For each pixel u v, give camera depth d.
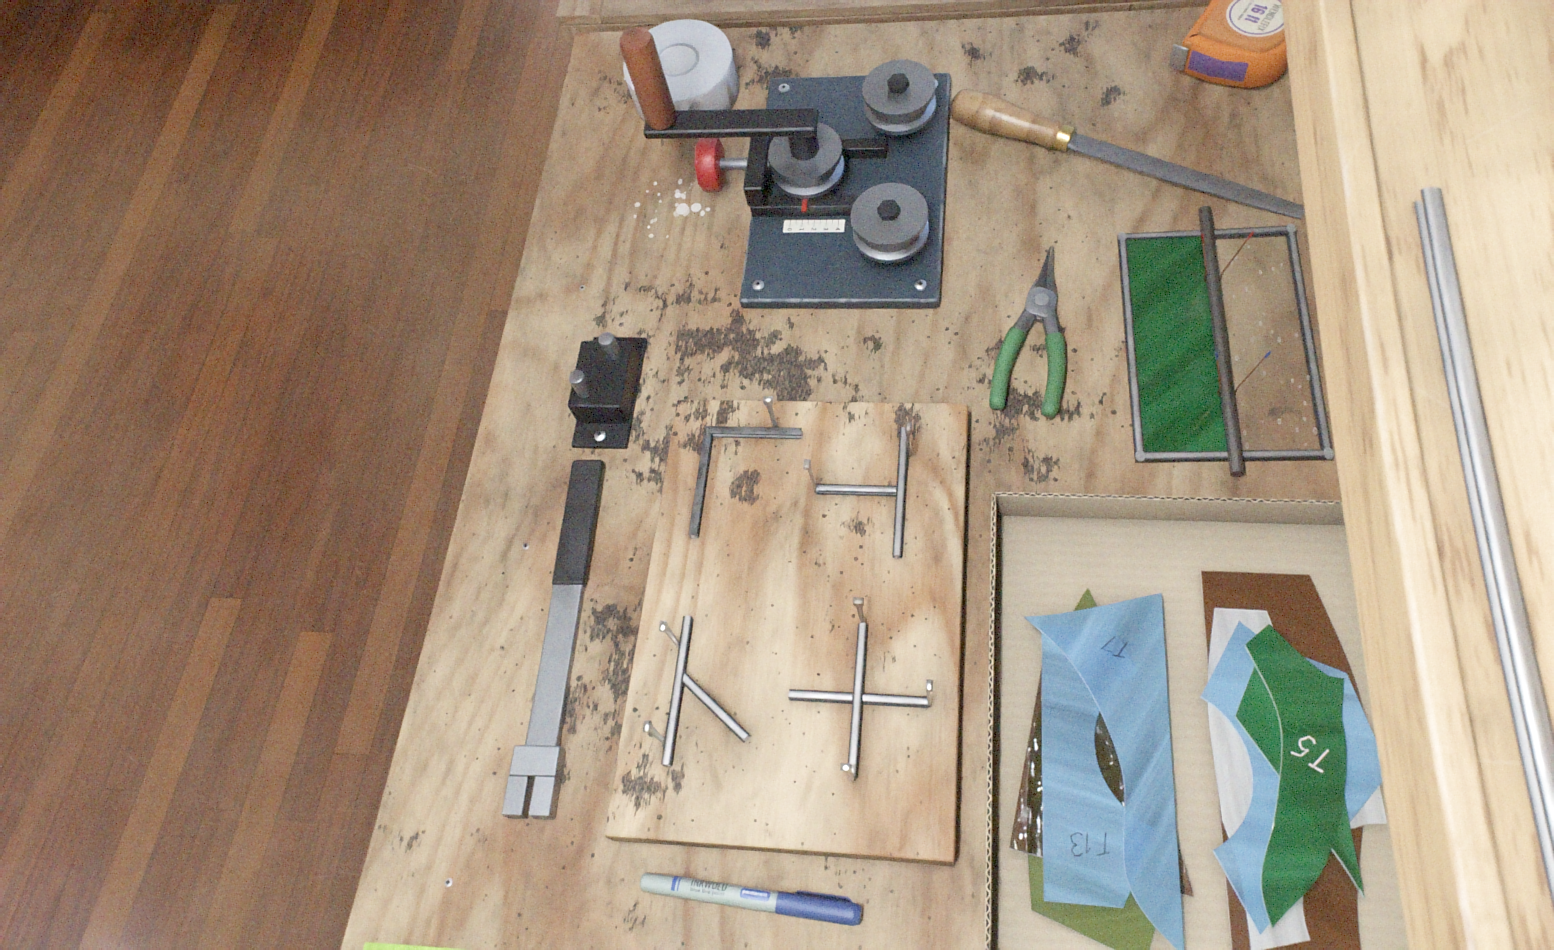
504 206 2.171
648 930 0.693
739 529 0.789
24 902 1.664
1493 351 0.270
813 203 0.909
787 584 0.765
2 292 2.218
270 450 1.976
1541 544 0.248
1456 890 0.210
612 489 0.838
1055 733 0.703
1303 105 0.323
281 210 2.234
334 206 2.223
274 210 2.237
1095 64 0.969
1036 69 0.975
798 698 0.722
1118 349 0.838
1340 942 0.638
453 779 0.752
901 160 0.933
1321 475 0.773
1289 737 0.679
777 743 0.716
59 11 2.583
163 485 1.969
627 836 0.702
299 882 1.625
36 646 1.854
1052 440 0.811
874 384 0.852
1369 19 0.322
